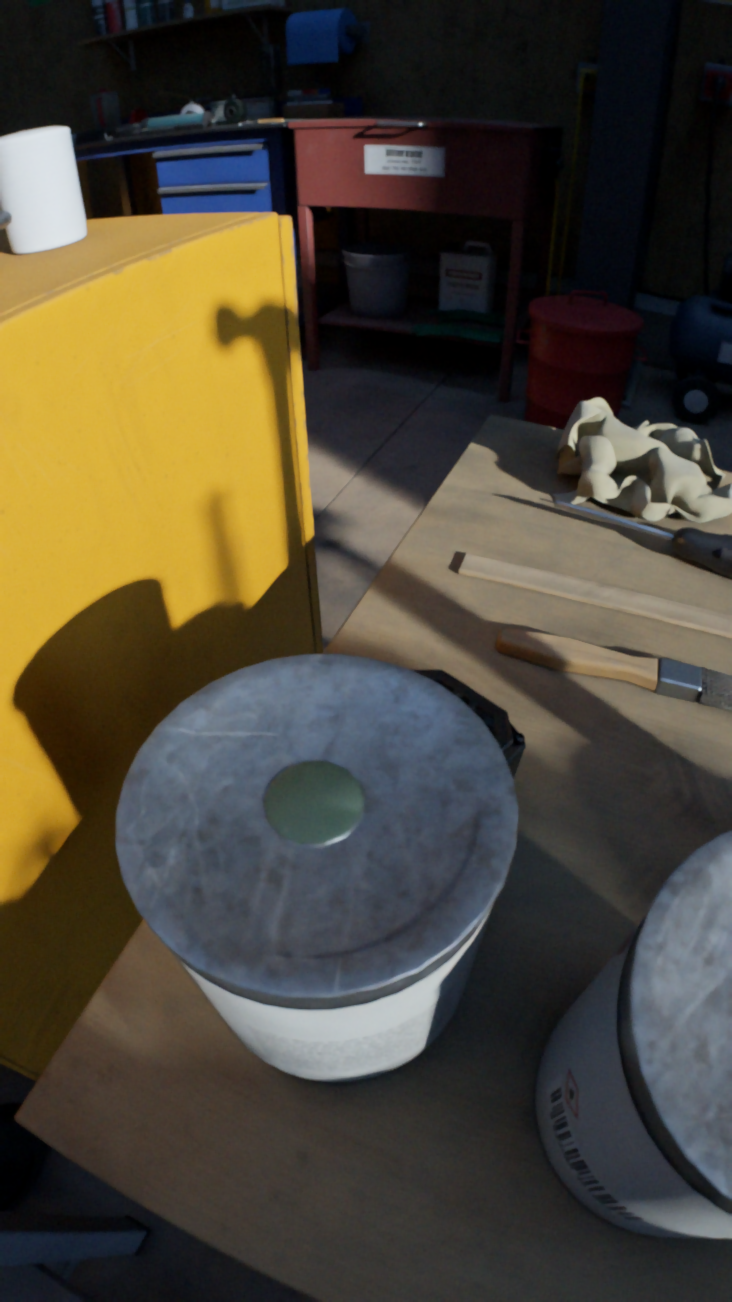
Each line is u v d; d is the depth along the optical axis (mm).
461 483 545
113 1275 621
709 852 170
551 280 2438
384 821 183
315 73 2146
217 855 176
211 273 334
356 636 420
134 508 344
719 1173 113
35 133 287
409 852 176
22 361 245
